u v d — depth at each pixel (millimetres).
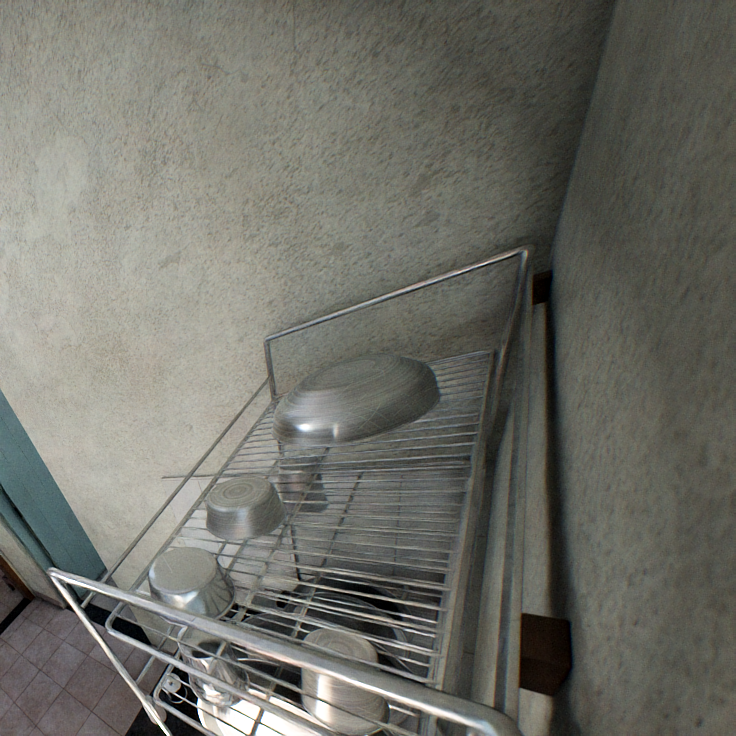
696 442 75
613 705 87
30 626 2953
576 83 291
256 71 392
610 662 92
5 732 2197
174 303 626
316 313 506
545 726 127
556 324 248
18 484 2345
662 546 79
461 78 321
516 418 218
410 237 403
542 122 311
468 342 431
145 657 2120
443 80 327
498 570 292
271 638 151
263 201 461
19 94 556
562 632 121
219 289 565
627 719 80
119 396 867
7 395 1198
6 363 1075
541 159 323
